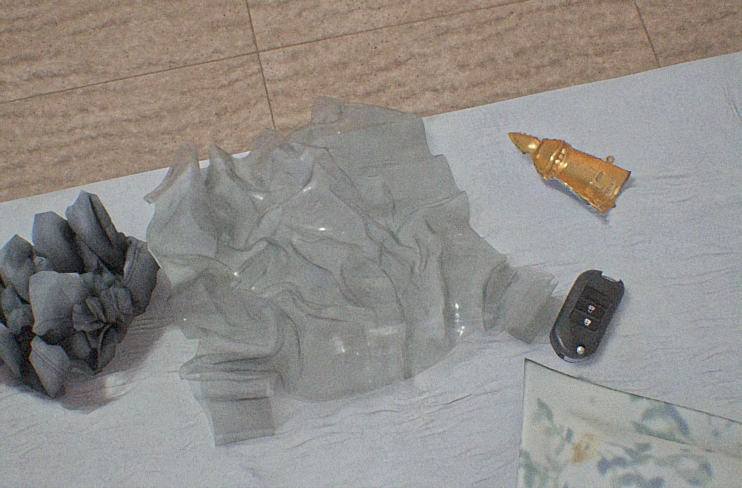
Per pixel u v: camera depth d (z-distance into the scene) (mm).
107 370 834
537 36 1467
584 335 827
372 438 815
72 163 1393
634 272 866
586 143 908
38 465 806
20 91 1432
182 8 1481
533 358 839
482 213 884
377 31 1469
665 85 936
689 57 1457
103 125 1413
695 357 839
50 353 769
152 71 1444
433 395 828
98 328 784
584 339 826
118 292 782
